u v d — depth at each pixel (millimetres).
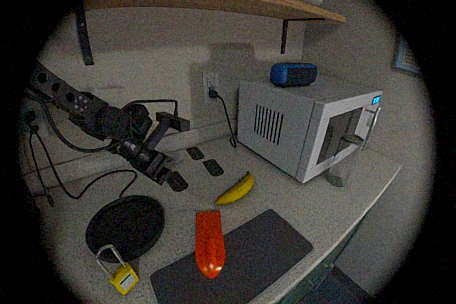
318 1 591
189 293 302
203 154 704
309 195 519
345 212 461
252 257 363
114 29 465
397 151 662
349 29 681
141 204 465
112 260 335
